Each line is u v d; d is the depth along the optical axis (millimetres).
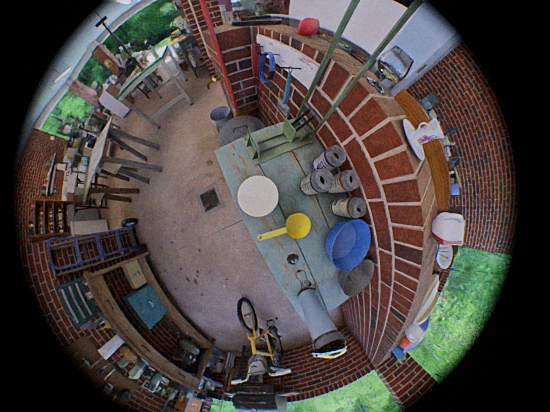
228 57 273
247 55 293
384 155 156
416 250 106
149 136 1021
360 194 282
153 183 976
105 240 503
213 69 904
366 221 288
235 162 356
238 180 353
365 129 170
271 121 672
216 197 969
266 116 697
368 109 134
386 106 106
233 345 824
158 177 980
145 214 951
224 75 348
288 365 519
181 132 1015
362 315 379
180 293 891
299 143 358
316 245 340
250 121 557
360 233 315
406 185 123
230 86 424
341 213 283
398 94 117
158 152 1001
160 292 733
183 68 1041
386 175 168
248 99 616
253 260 935
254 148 333
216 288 909
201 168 985
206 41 211
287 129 315
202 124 1019
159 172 984
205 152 996
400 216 153
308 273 334
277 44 164
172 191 970
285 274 334
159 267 909
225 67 308
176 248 933
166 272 908
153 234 937
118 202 955
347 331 706
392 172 149
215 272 923
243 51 264
